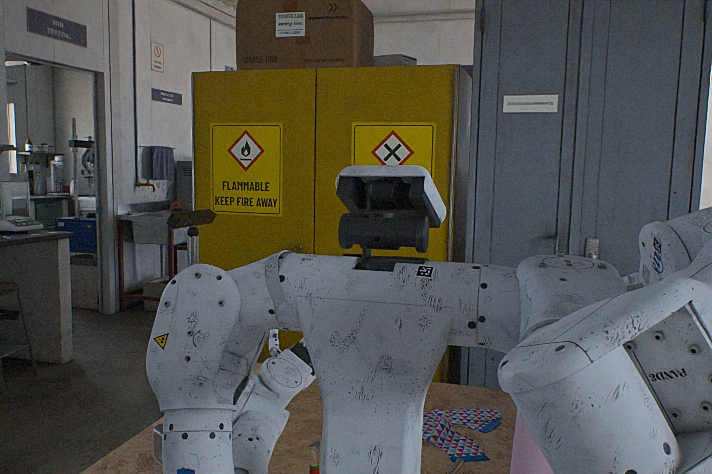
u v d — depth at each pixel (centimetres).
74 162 559.7
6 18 423.9
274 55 205.7
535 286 63.0
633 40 166.5
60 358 407.7
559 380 41.0
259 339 86.8
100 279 540.0
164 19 595.3
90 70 507.9
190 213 145.3
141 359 421.5
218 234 209.8
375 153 190.9
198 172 209.6
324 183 196.8
